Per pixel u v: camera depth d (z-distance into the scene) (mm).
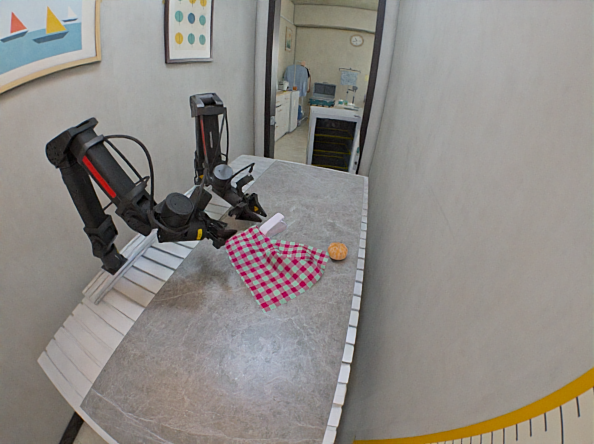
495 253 246
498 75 229
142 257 635
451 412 211
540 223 162
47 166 478
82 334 387
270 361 429
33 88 311
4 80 182
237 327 485
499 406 135
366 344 817
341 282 608
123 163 849
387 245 921
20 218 401
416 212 640
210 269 612
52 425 375
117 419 264
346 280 614
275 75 1877
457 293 326
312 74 4799
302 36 4229
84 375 315
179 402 332
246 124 1984
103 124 674
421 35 658
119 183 371
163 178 1154
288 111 3856
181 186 1335
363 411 556
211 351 432
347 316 525
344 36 4004
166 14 681
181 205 420
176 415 310
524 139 191
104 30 460
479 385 187
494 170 269
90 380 316
